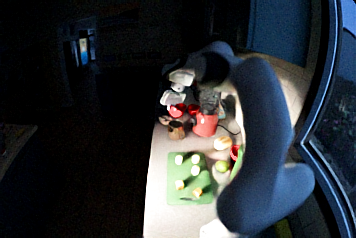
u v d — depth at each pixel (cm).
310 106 37.2
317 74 31.3
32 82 232.6
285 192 16.2
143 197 138.0
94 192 133.5
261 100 21.7
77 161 167.3
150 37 233.9
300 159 41.5
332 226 13.5
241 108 26.3
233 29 41.2
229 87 32.2
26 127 82.2
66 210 104.3
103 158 179.1
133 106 265.3
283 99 20.7
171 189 56.1
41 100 268.1
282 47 33.8
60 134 210.8
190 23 104.6
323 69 27.7
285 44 33.0
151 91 250.1
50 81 242.1
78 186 135.1
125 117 268.9
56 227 82.1
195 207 50.1
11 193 45.0
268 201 15.7
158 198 53.1
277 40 32.7
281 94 20.9
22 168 67.3
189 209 49.3
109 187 142.9
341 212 14.1
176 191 55.3
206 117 81.1
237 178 20.7
